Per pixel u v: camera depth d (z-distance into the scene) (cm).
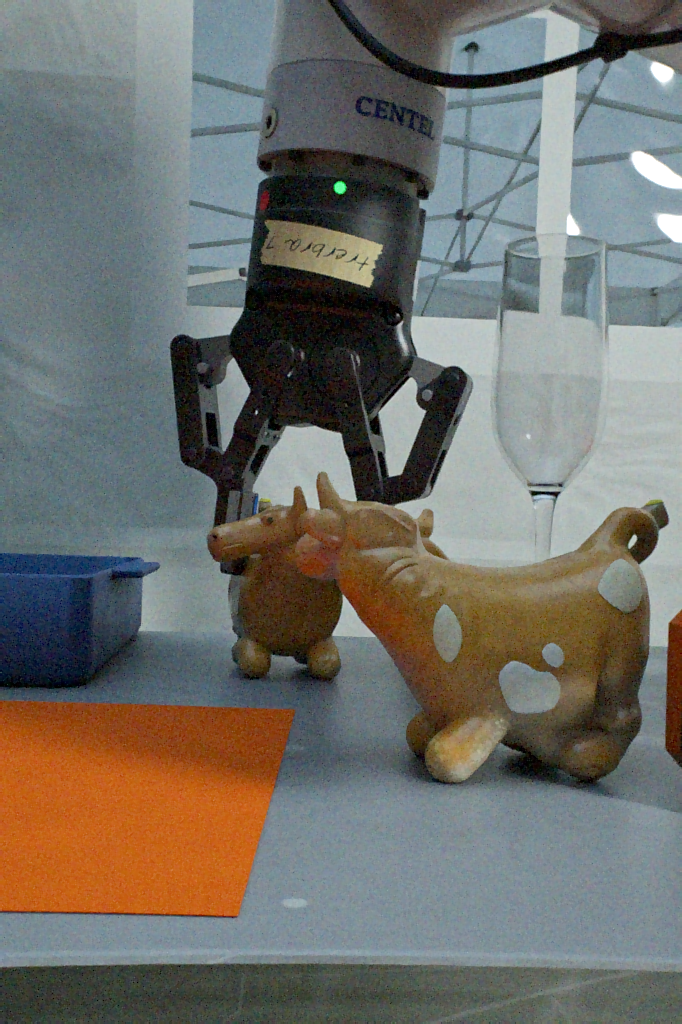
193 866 22.2
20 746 33.0
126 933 18.8
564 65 43.2
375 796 28.5
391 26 44.5
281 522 45.4
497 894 21.4
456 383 46.2
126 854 22.9
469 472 81.4
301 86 45.1
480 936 19.2
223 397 80.1
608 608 30.9
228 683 46.8
